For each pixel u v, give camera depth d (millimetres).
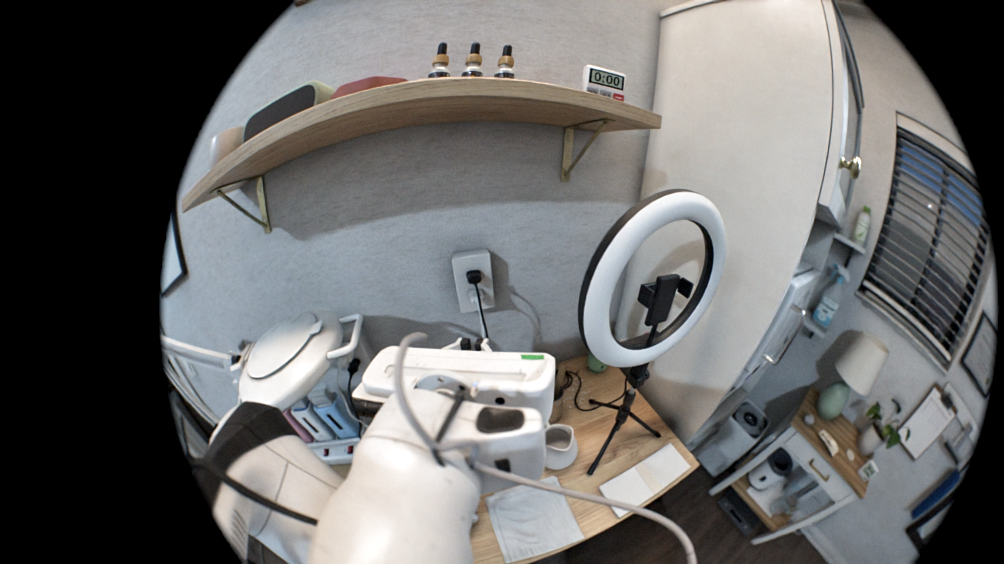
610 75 253
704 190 376
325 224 249
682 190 228
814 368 784
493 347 565
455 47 203
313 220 231
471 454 114
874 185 378
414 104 158
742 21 148
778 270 291
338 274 302
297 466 59
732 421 983
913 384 294
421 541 58
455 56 214
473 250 419
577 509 369
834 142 151
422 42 171
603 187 477
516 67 269
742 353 373
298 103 80
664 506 986
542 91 197
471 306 443
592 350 286
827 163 174
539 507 362
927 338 268
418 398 128
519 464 141
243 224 124
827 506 417
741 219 328
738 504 914
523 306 546
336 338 214
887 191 330
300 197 196
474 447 112
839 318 657
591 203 486
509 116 282
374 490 66
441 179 328
